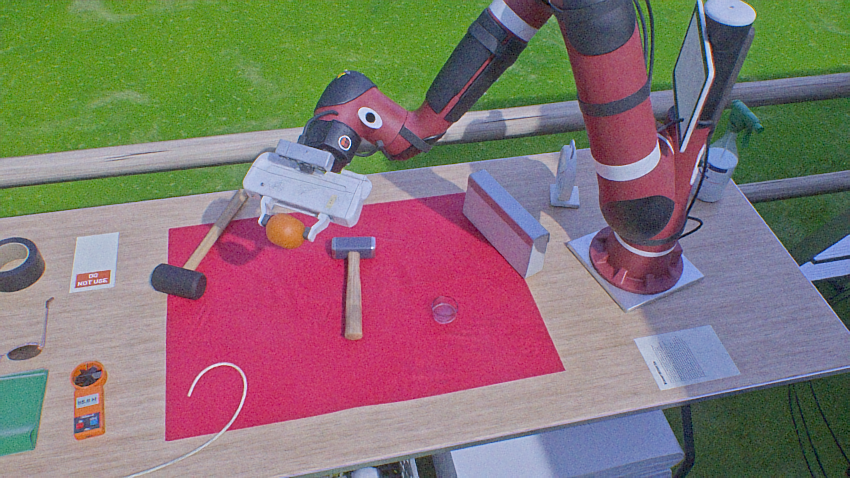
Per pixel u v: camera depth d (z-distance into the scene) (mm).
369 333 1439
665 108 2022
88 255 1548
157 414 1294
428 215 1680
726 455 2123
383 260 1576
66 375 1341
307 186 1156
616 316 1498
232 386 1340
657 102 2017
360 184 1154
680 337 1467
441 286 1532
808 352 1455
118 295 1478
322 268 1552
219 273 1530
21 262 1527
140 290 1489
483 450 1779
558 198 1687
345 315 1444
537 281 1555
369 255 1563
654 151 1117
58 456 1230
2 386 1305
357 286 1486
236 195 1655
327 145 1142
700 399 1381
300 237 1130
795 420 2216
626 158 1103
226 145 1797
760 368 1422
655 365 1416
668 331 1476
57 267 1522
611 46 989
